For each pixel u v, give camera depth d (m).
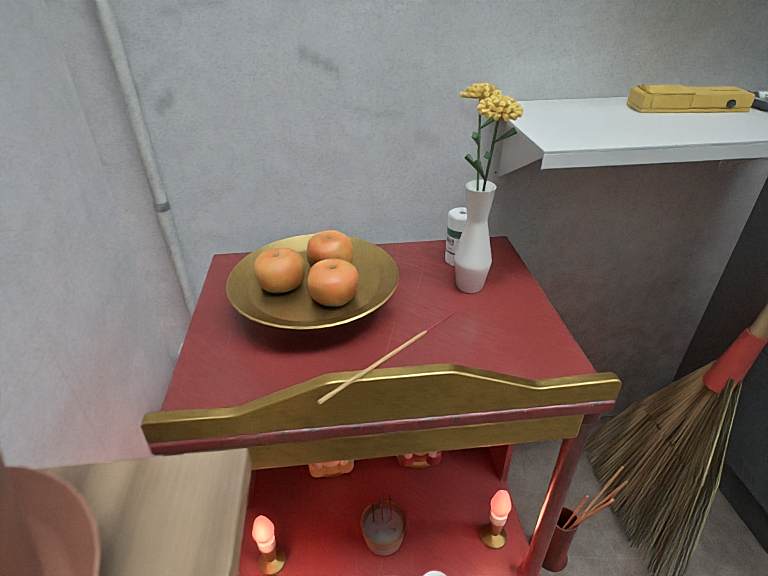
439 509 0.867
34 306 0.540
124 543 0.272
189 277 0.851
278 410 0.468
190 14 0.629
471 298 0.667
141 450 0.786
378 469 0.935
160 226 0.791
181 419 0.463
